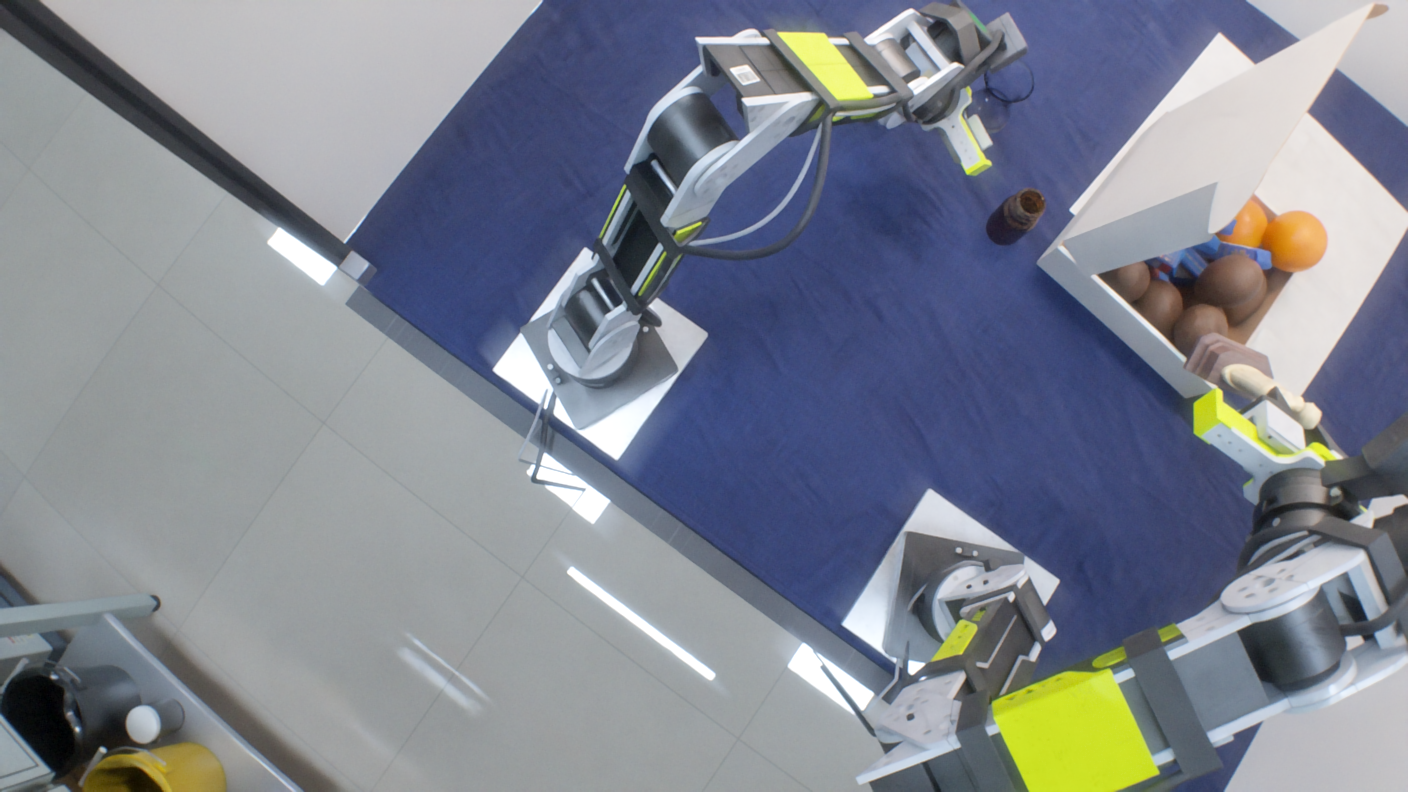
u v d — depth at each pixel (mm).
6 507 1723
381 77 825
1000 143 975
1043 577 876
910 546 866
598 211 958
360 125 843
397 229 954
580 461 911
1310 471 488
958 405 920
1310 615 386
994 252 951
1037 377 926
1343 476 461
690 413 917
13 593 1597
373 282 942
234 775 1444
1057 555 891
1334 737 742
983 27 718
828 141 555
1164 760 415
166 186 1858
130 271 1821
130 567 1703
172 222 1842
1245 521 898
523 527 1725
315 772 1634
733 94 984
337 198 885
